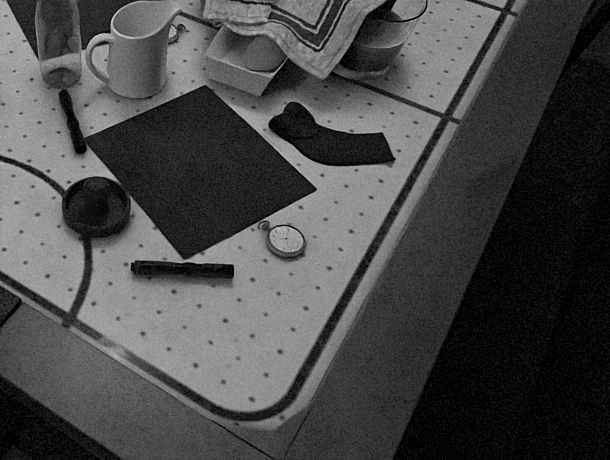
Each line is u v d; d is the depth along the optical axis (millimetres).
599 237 1605
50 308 708
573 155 1879
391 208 784
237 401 643
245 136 855
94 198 735
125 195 776
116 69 874
